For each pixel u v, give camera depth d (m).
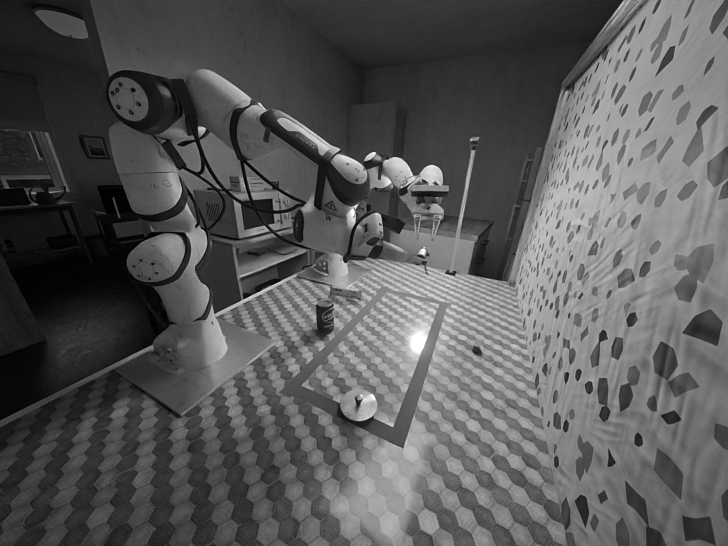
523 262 1.281
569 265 0.665
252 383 0.691
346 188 0.505
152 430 0.554
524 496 0.467
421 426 0.594
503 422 0.611
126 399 0.624
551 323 0.705
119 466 0.484
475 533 0.415
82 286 2.721
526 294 1.071
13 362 1.656
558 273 0.735
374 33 2.199
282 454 0.521
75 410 0.588
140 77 0.430
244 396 0.651
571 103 0.985
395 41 2.319
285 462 0.507
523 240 1.325
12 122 2.825
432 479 0.489
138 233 3.863
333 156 0.501
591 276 0.530
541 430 0.594
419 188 0.839
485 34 2.125
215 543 0.390
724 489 0.206
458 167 2.905
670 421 0.272
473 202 2.955
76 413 0.581
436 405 0.650
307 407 0.629
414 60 2.694
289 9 1.899
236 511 0.429
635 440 0.315
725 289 0.244
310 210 0.543
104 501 0.431
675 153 0.353
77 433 0.538
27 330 1.790
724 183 0.268
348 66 2.713
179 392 0.641
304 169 2.422
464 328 0.986
